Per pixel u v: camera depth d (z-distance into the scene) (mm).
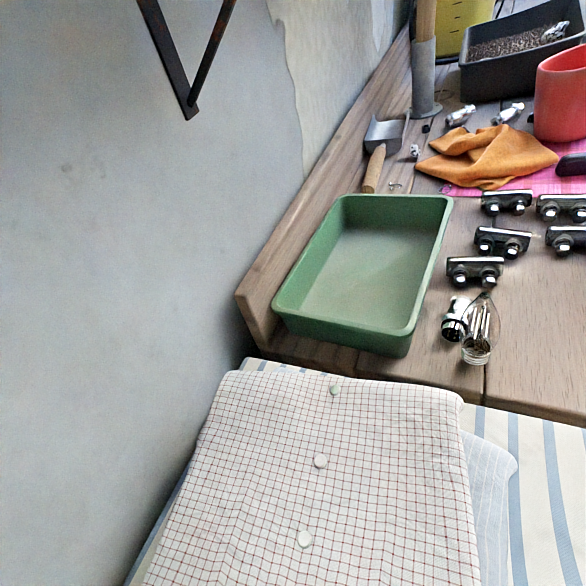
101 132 264
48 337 244
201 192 364
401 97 899
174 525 273
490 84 749
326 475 272
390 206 531
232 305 429
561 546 249
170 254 334
